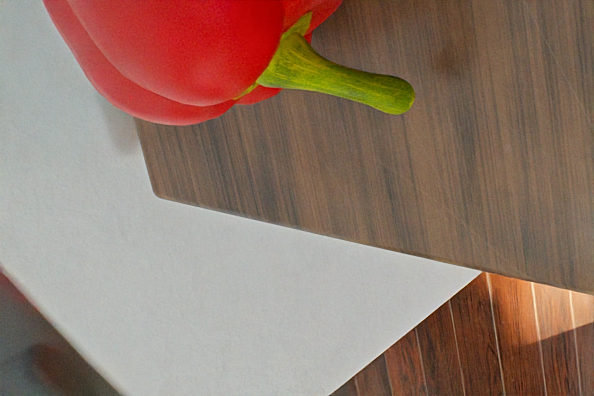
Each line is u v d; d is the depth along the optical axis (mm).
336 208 353
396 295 578
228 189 383
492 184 309
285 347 520
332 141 341
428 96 310
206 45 252
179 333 469
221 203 389
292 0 267
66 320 424
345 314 549
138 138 439
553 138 289
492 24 286
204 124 376
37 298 412
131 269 445
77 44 286
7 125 392
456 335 1534
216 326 485
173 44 252
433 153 318
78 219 422
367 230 348
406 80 312
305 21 291
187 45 252
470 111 303
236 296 492
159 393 465
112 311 441
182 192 401
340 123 336
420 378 1619
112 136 429
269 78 287
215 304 483
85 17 267
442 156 316
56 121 408
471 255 325
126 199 438
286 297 516
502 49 288
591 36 269
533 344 1451
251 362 504
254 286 499
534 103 289
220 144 376
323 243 530
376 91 290
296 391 530
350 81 287
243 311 496
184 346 472
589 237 296
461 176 315
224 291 486
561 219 299
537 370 1466
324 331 539
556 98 284
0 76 387
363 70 321
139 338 453
